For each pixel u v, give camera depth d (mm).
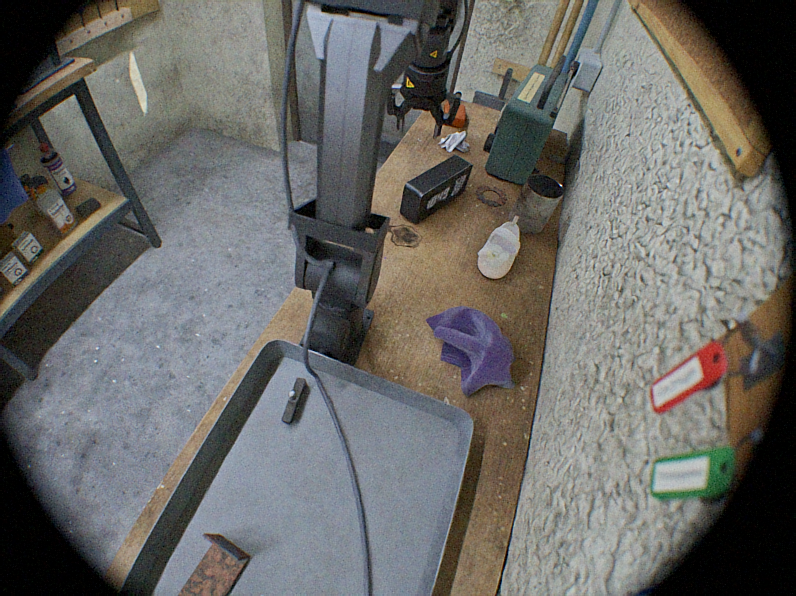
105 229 1354
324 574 325
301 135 2314
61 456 1077
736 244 202
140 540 320
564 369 422
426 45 504
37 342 1314
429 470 396
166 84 1997
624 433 254
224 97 2066
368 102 255
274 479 375
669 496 138
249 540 336
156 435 1177
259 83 1910
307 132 2276
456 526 364
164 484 358
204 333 1437
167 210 1839
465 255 607
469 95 1554
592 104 749
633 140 449
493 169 732
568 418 360
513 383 447
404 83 588
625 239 382
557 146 868
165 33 1830
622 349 307
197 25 1757
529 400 460
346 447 398
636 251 344
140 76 1808
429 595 297
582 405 343
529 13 1228
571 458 319
